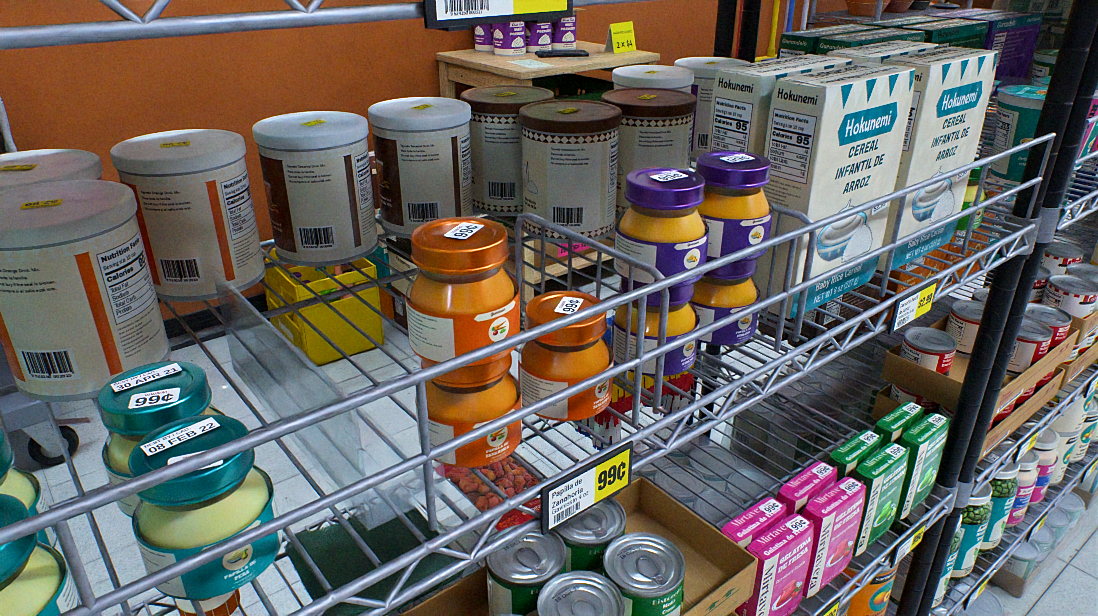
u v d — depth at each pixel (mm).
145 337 506
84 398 488
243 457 337
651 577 618
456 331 383
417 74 2434
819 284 598
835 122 530
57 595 305
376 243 720
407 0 2326
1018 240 777
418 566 821
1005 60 1353
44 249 444
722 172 499
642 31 2984
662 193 459
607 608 591
